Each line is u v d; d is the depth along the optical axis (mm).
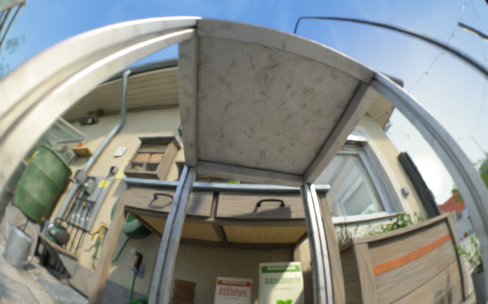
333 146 444
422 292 279
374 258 464
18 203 581
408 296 300
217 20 232
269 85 365
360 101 329
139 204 655
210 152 545
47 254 712
